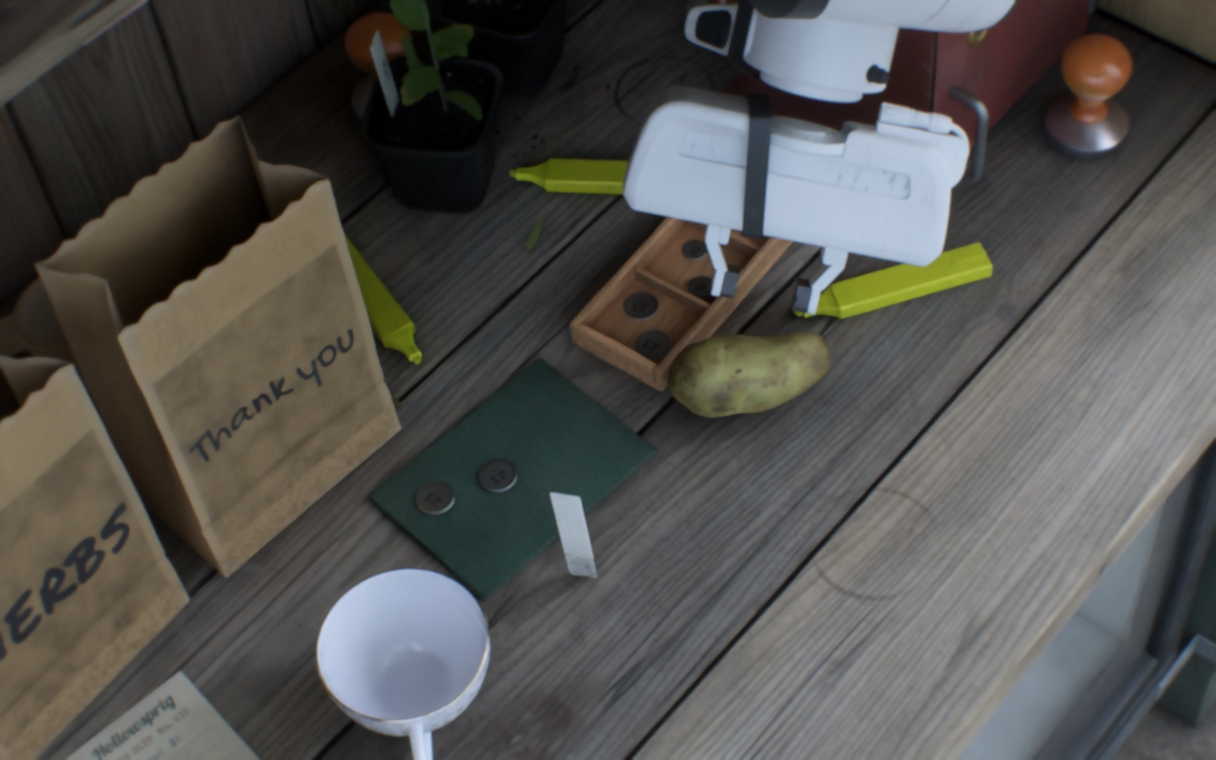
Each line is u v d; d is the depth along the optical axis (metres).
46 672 1.149
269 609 1.220
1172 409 1.255
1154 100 1.416
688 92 1.214
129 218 1.122
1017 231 1.353
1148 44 1.450
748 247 1.342
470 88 1.376
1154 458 1.234
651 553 1.223
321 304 1.169
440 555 1.229
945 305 1.320
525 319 1.341
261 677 1.192
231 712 1.180
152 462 1.211
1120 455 1.238
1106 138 1.380
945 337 1.304
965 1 1.073
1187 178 1.369
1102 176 1.377
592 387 1.302
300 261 1.131
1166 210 1.353
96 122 1.375
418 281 1.369
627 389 1.299
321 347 1.189
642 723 1.155
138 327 1.060
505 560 1.223
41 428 1.047
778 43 1.165
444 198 1.386
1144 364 1.278
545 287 1.356
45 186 1.371
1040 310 1.311
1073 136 1.383
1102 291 1.316
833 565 1.207
